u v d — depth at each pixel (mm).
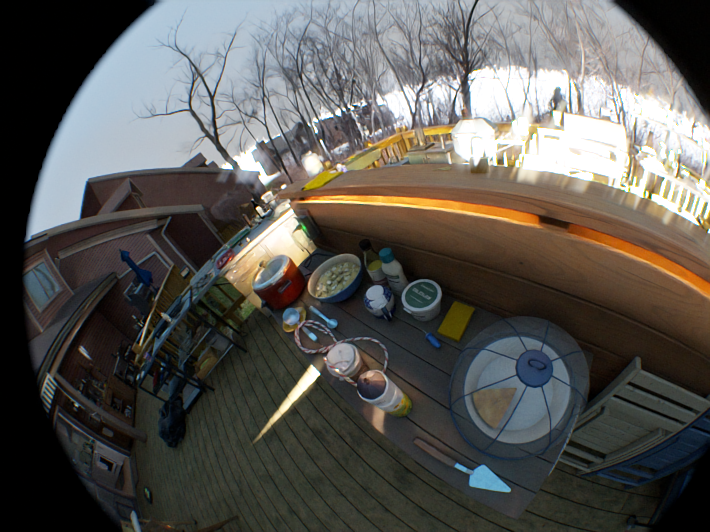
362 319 726
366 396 336
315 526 737
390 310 677
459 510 676
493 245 410
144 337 1656
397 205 528
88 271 2005
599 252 239
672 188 750
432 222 485
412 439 418
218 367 2043
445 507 714
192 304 4266
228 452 1229
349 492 906
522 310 479
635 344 246
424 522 675
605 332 309
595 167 1210
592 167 1240
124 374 2289
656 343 192
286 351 1884
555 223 290
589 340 360
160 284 4387
